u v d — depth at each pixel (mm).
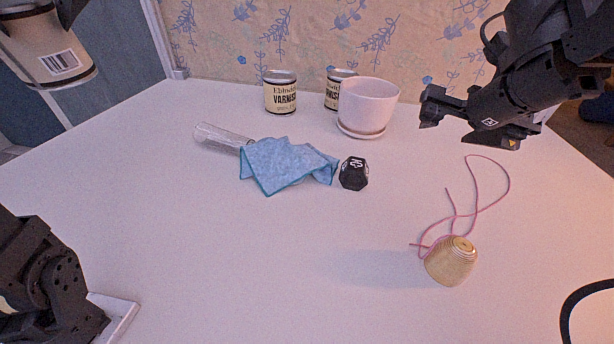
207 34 868
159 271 362
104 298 313
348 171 488
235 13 807
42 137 1848
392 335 313
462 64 787
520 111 257
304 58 863
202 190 497
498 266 398
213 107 794
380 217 466
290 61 879
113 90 1283
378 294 352
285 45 846
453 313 337
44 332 224
